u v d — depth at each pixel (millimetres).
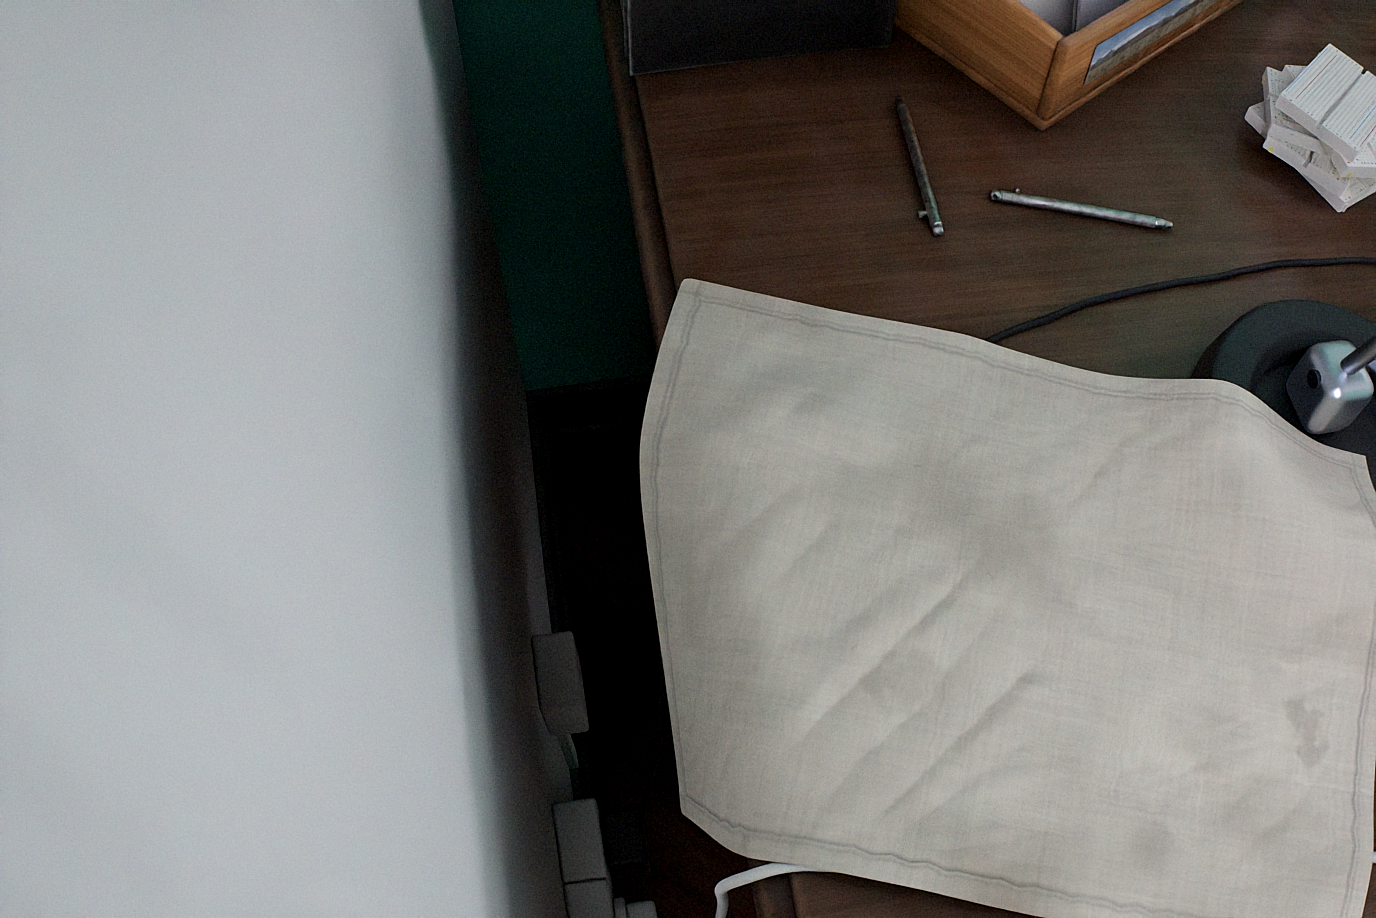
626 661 1190
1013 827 395
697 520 468
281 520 219
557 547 1246
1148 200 559
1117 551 455
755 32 584
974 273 529
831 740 413
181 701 149
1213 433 458
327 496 263
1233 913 374
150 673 139
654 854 1086
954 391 491
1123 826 394
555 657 829
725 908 456
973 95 594
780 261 529
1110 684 425
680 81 592
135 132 154
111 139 144
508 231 1033
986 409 489
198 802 147
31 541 110
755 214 544
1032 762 410
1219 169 575
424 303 487
